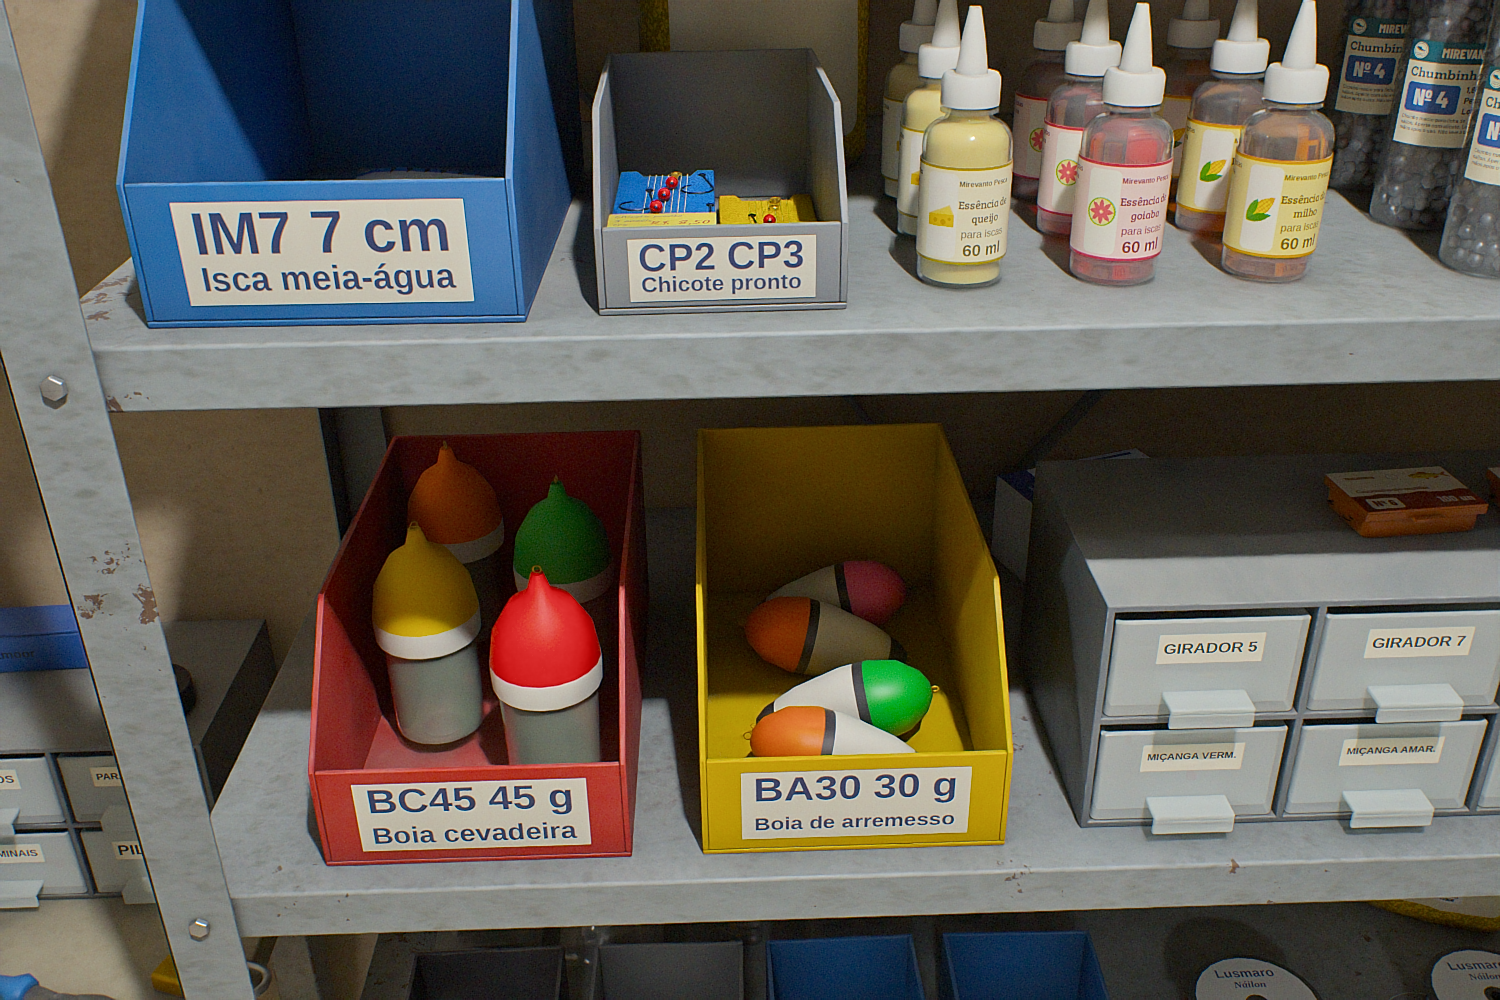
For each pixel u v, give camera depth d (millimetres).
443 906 662
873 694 721
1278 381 548
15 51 470
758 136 680
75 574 565
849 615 797
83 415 533
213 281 533
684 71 663
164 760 611
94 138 884
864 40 719
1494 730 669
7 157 486
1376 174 710
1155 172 550
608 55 652
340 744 691
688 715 778
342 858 669
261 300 537
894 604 824
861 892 667
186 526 1017
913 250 622
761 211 642
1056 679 730
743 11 687
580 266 607
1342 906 1050
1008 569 918
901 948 932
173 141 563
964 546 755
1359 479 702
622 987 941
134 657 585
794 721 691
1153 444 1012
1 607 1044
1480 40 598
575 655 659
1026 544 887
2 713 935
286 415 979
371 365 532
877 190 714
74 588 568
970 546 736
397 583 695
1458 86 604
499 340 529
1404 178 638
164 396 535
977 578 719
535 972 931
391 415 981
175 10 567
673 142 679
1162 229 569
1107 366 542
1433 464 754
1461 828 687
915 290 573
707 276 543
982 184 549
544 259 598
